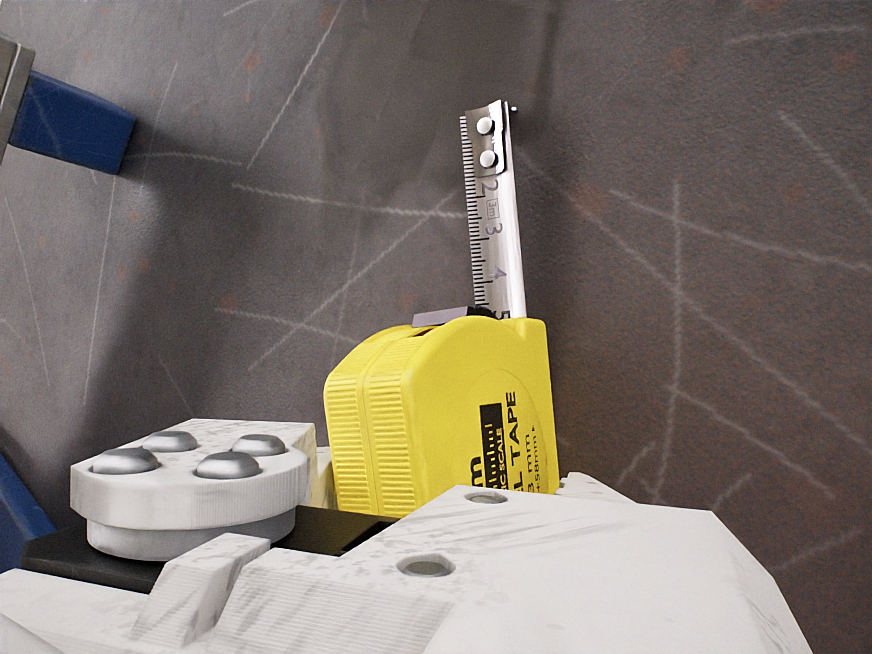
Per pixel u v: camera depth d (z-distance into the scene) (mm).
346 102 186
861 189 117
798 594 118
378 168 178
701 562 51
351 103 183
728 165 130
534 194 152
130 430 228
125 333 234
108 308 241
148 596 53
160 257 227
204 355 210
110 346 239
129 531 58
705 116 133
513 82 157
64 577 57
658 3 140
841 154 119
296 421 186
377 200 177
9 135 211
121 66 250
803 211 122
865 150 117
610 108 144
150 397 223
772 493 121
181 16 231
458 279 161
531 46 156
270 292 196
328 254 185
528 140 154
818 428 118
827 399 118
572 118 148
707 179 132
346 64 186
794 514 119
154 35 239
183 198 222
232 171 210
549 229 149
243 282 203
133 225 237
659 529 59
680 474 130
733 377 126
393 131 176
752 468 123
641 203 139
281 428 86
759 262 125
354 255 180
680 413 131
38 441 261
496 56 160
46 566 57
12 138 212
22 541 239
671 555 53
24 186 283
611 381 139
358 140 182
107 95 253
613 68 144
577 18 150
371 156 179
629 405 137
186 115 225
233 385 202
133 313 232
